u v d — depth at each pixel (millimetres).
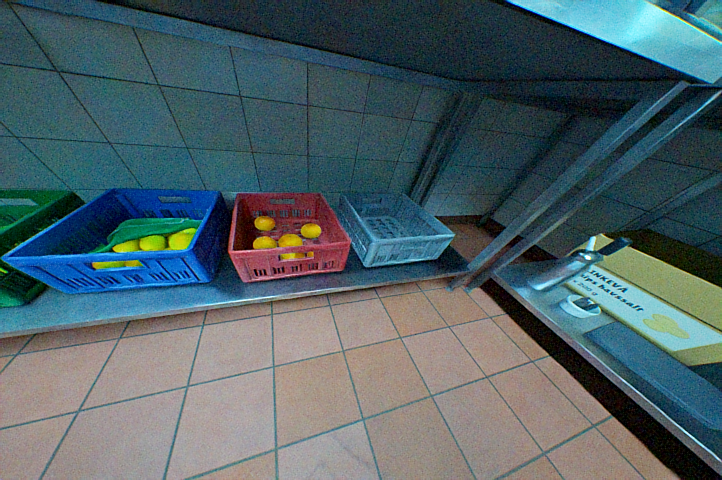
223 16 423
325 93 692
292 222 886
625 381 510
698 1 409
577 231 1036
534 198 1194
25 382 494
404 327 751
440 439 508
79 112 585
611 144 426
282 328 687
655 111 384
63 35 480
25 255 421
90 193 754
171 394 511
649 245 792
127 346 584
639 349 574
